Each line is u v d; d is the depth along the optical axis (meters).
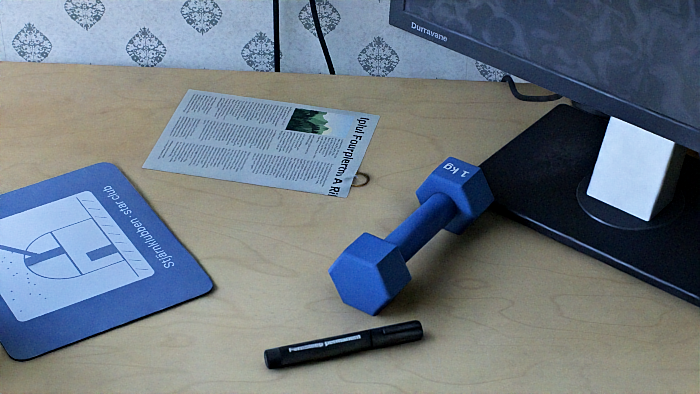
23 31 1.792
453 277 1.463
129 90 1.714
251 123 1.662
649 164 1.496
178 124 1.660
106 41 1.792
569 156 1.592
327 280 1.459
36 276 1.457
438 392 1.341
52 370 1.361
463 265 1.476
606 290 1.448
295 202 1.554
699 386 1.347
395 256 1.401
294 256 1.487
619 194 1.518
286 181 1.581
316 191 1.567
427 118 1.671
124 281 1.452
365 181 1.582
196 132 1.649
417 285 1.453
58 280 1.453
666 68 1.376
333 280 1.422
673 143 1.480
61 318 1.411
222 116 1.672
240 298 1.438
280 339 1.394
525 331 1.403
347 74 1.794
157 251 1.487
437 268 1.473
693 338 1.396
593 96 1.435
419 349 1.384
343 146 1.629
